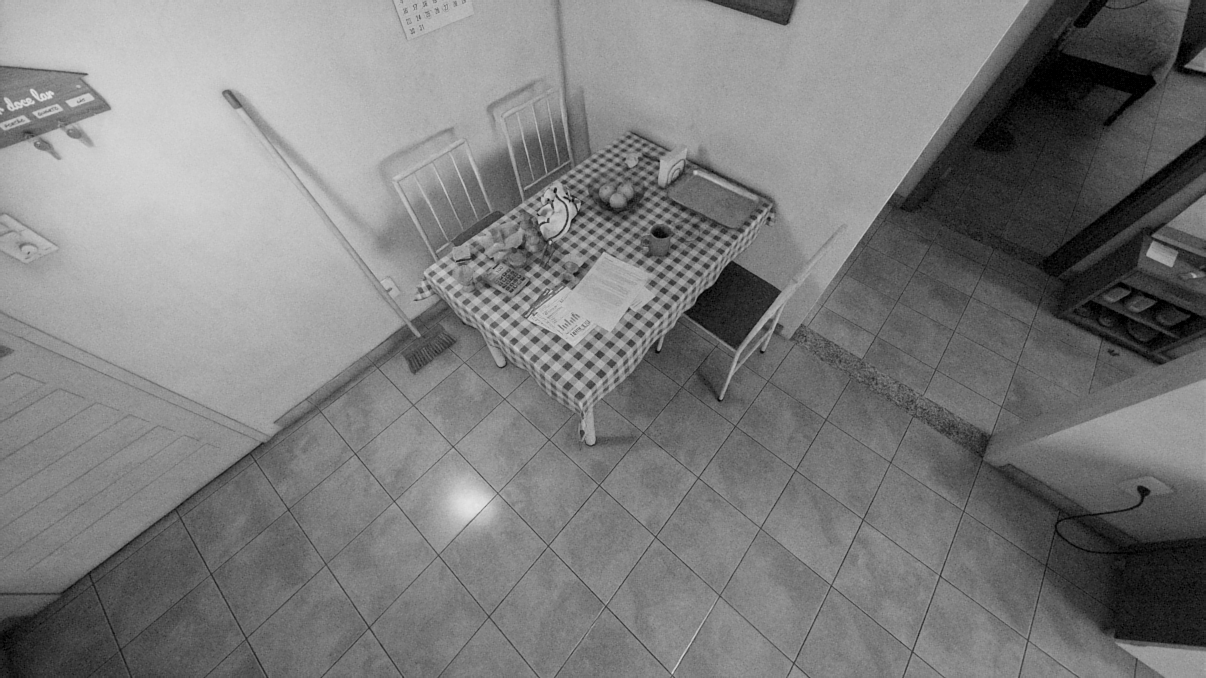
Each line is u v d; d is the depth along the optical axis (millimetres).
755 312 1777
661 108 1838
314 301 1746
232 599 1612
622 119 2031
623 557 1695
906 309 2385
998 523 1770
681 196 1757
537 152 2256
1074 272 2443
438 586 1638
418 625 1569
